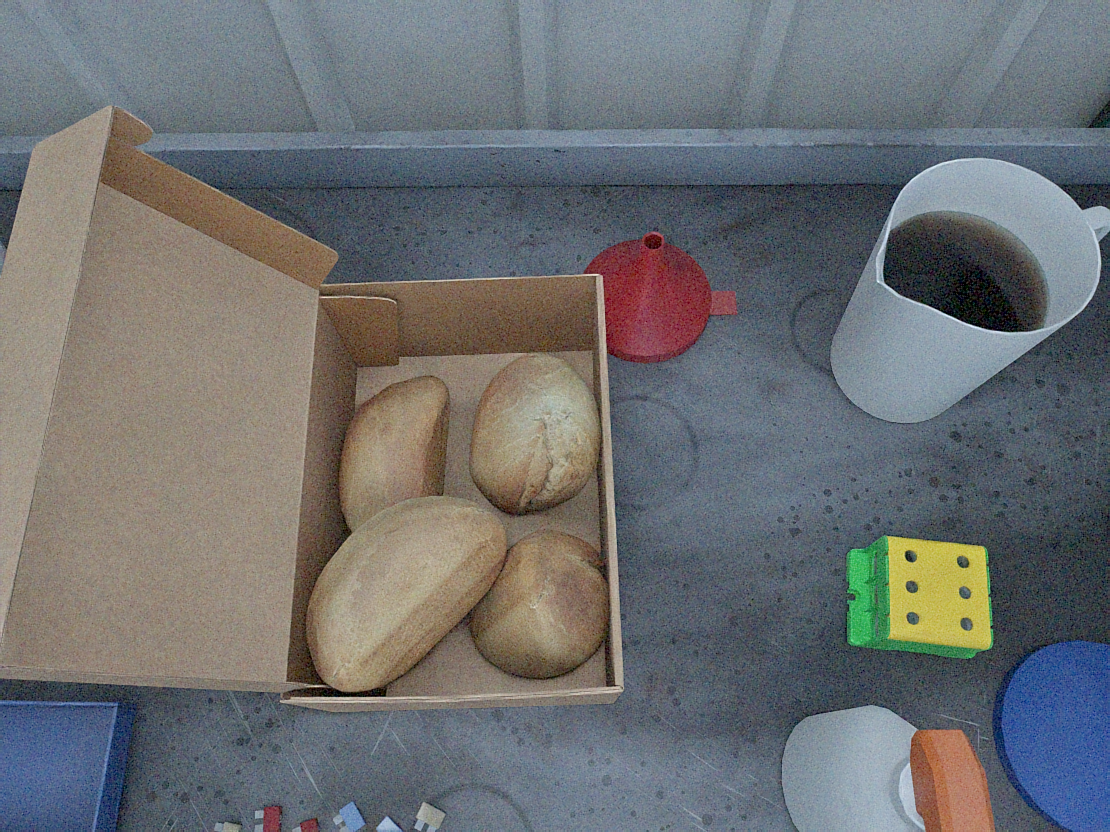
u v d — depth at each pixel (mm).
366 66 839
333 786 621
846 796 479
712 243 789
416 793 618
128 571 464
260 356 574
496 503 623
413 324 694
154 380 505
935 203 630
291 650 541
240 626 511
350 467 618
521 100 868
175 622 478
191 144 770
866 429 717
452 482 705
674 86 861
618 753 625
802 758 564
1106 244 781
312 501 599
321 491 622
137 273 513
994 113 891
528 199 812
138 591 465
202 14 779
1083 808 576
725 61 829
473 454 604
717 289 771
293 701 523
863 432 716
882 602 612
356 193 819
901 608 601
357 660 515
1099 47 805
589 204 808
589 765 623
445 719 637
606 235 795
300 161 784
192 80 857
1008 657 645
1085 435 711
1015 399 725
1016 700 613
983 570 609
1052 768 583
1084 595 661
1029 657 630
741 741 627
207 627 494
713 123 911
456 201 813
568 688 642
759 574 673
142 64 837
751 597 666
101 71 834
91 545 451
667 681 644
